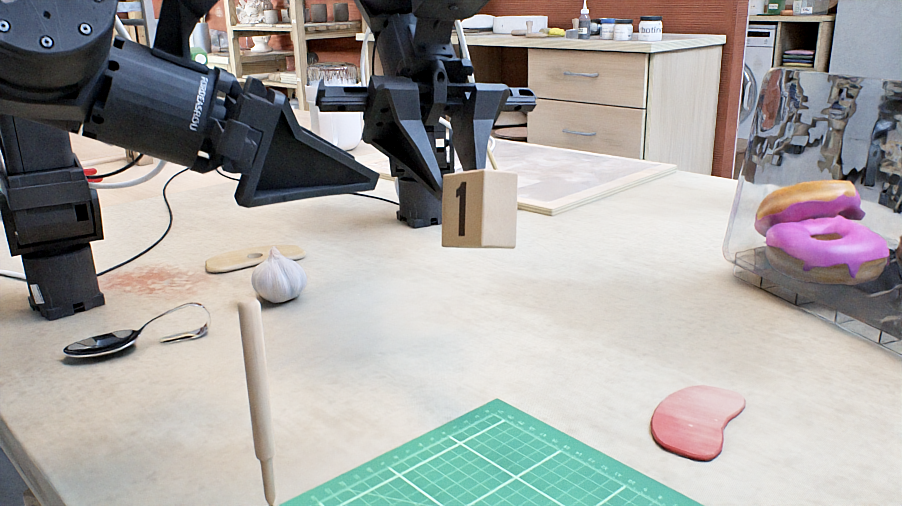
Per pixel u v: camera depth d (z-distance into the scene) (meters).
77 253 0.700
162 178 1.252
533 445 0.482
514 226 0.487
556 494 0.435
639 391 0.550
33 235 0.660
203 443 0.499
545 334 0.646
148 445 0.498
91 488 0.455
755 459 0.467
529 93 0.595
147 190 1.175
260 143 0.374
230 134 0.350
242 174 0.398
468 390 0.558
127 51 0.387
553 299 0.718
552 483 0.444
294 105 4.174
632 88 2.446
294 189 0.412
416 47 0.545
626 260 0.816
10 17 0.307
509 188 0.484
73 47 0.317
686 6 2.731
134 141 0.397
